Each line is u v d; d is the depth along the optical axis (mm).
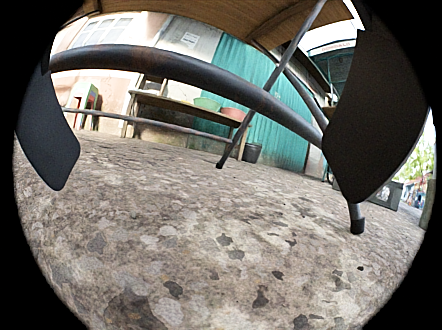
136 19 865
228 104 1952
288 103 2559
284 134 2625
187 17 369
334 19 152
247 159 1753
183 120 1641
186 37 1355
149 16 946
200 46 1489
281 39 433
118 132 1282
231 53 1788
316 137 106
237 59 1871
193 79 55
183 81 56
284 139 2636
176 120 1601
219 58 1732
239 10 309
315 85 2915
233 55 1818
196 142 1777
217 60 1733
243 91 65
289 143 2741
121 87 1169
